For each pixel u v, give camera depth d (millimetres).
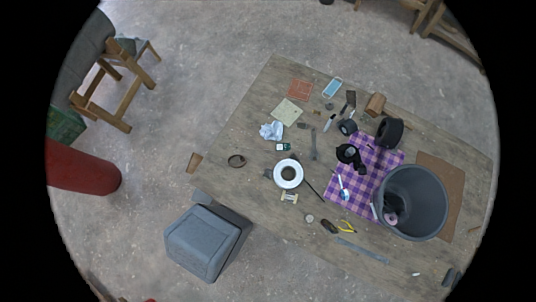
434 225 810
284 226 1039
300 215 1052
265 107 1251
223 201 1088
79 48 1305
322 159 1139
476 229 953
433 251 961
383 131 1078
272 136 1180
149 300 1567
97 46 1483
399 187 1061
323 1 2563
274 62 1353
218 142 1192
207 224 1132
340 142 1165
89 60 1464
